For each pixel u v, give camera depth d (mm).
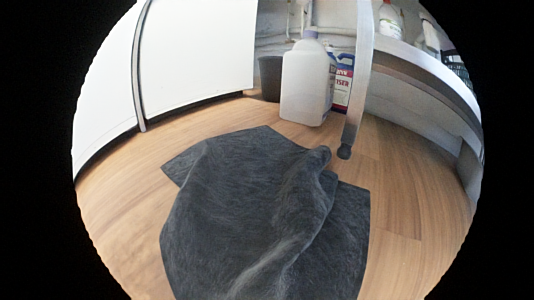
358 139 377
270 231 149
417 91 451
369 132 434
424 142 437
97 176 150
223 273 101
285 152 292
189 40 337
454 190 170
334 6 466
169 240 113
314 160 205
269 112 517
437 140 453
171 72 346
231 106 577
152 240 111
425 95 426
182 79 394
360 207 178
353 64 493
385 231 143
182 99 428
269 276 87
